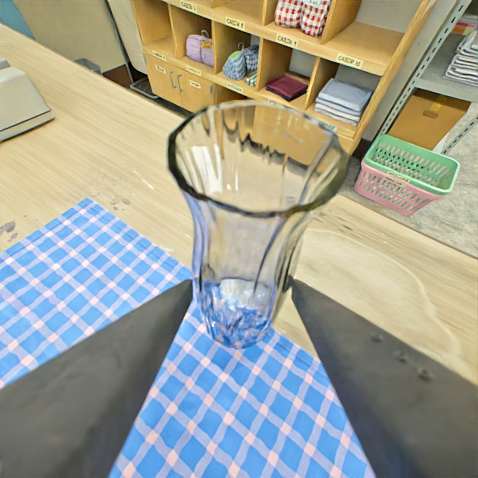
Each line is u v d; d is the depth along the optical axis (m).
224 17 1.327
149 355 0.083
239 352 0.237
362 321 0.099
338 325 0.095
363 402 0.064
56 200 0.329
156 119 0.445
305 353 0.239
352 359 0.075
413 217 1.582
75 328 0.240
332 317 0.102
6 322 0.241
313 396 0.220
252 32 1.294
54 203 0.326
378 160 1.703
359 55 1.121
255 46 1.632
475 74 1.412
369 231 0.330
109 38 1.974
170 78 1.781
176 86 1.851
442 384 0.065
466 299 0.283
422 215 1.596
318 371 0.231
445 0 1.171
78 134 0.407
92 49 1.916
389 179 1.435
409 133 1.783
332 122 1.382
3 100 0.359
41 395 0.061
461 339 0.258
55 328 0.239
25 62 0.519
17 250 0.283
